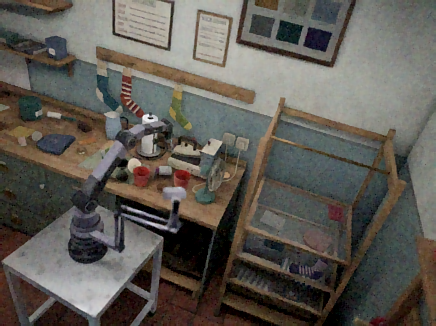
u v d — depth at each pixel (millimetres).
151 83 2496
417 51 1879
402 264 1744
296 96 2213
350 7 1847
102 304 1684
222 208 2209
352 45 1964
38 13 2494
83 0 2335
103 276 1806
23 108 2580
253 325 2596
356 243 2648
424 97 1984
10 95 2890
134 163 2299
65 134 2574
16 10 2539
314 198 2383
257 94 2288
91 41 2475
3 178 2516
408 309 1447
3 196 2632
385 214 1716
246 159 2573
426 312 1383
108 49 2461
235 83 2297
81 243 1790
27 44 2551
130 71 2422
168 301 2640
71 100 2809
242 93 2297
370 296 2031
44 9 2462
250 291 2639
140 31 2312
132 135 1728
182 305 2632
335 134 2261
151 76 2467
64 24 2473
